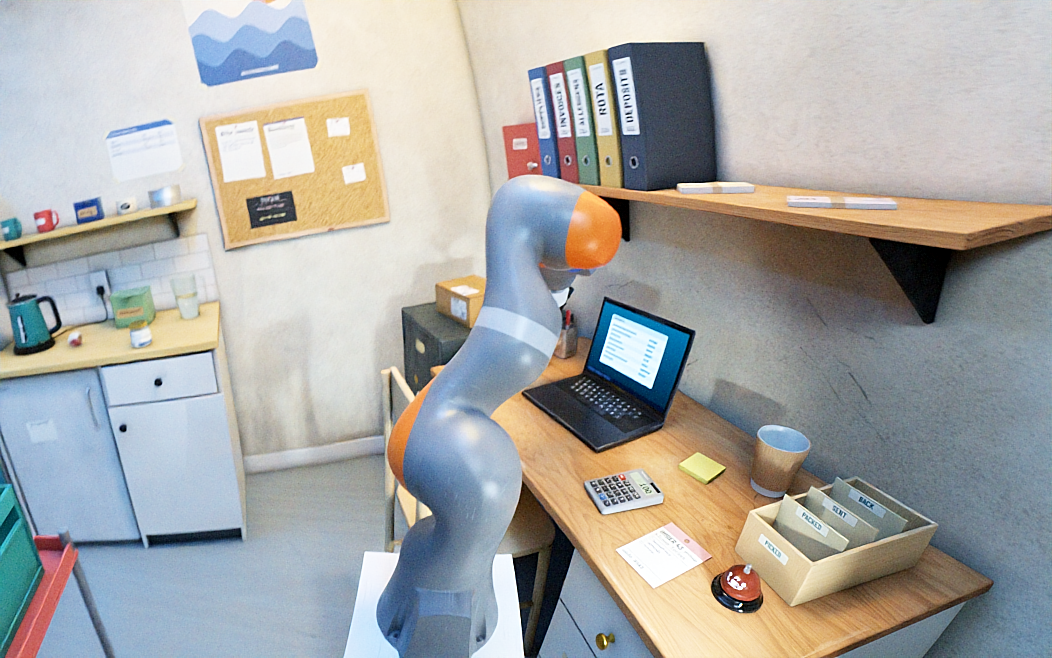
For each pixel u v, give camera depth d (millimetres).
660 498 573
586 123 826
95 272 2220
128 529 1994
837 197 311
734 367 631
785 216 359
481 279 1549
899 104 230
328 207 1951
